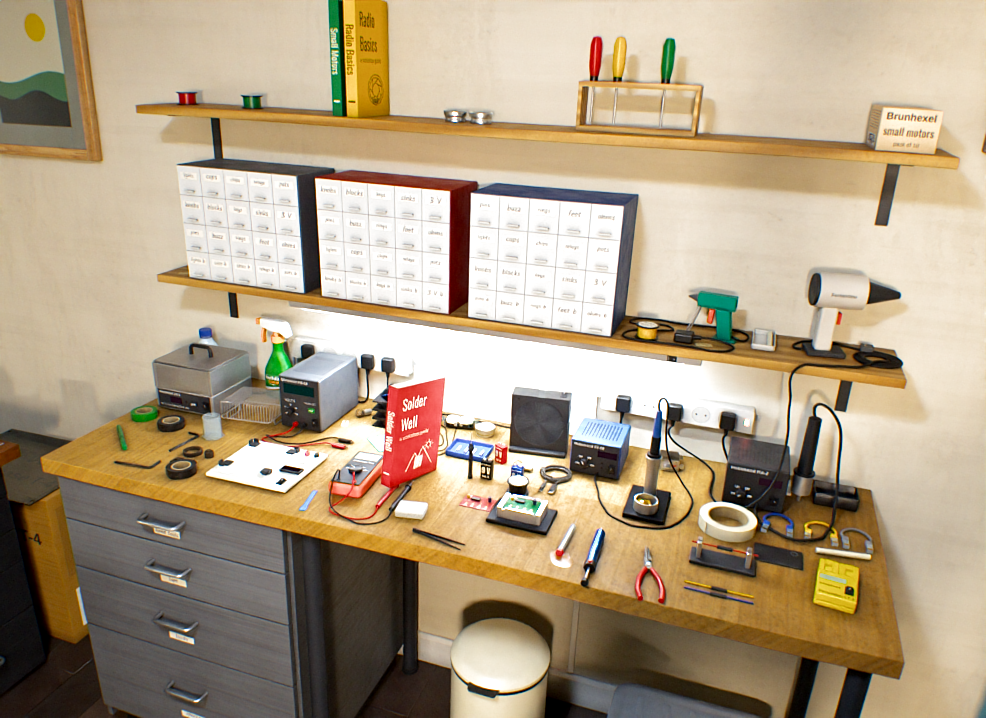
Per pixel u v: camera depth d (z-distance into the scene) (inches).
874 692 76.69
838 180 62.20
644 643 83.75
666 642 82.77
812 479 65.55
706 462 73.41
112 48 80.17
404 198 67.41
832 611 53.61
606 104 66.03
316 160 76.88
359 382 84.43
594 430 70.93
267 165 75.78
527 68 67.17
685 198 66.52
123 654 76.70
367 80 67.45
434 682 91.49
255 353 87.73
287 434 75.75
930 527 69.28
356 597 78.86
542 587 56.44
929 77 57.70
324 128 75.41
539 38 66.00
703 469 72.08
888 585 56.57
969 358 63.46
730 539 60.99
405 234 68.58
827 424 69.18
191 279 77.70
